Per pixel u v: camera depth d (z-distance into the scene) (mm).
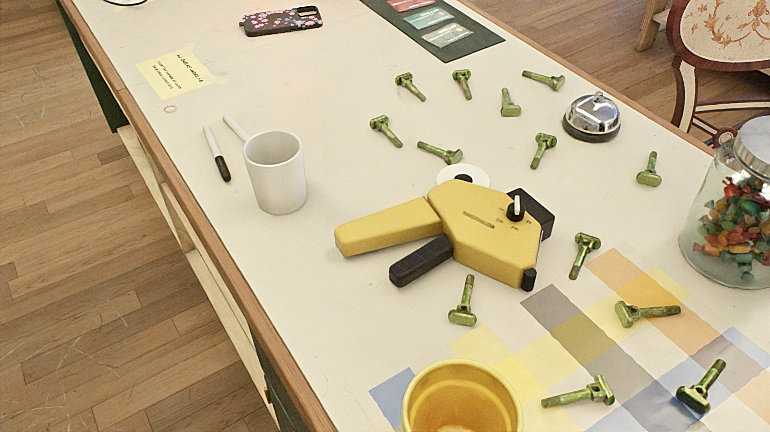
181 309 1859
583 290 724
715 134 1433
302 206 837
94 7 1268
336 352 672
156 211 2164
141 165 2161
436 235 793
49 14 3230
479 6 3203
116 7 1265
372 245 758
